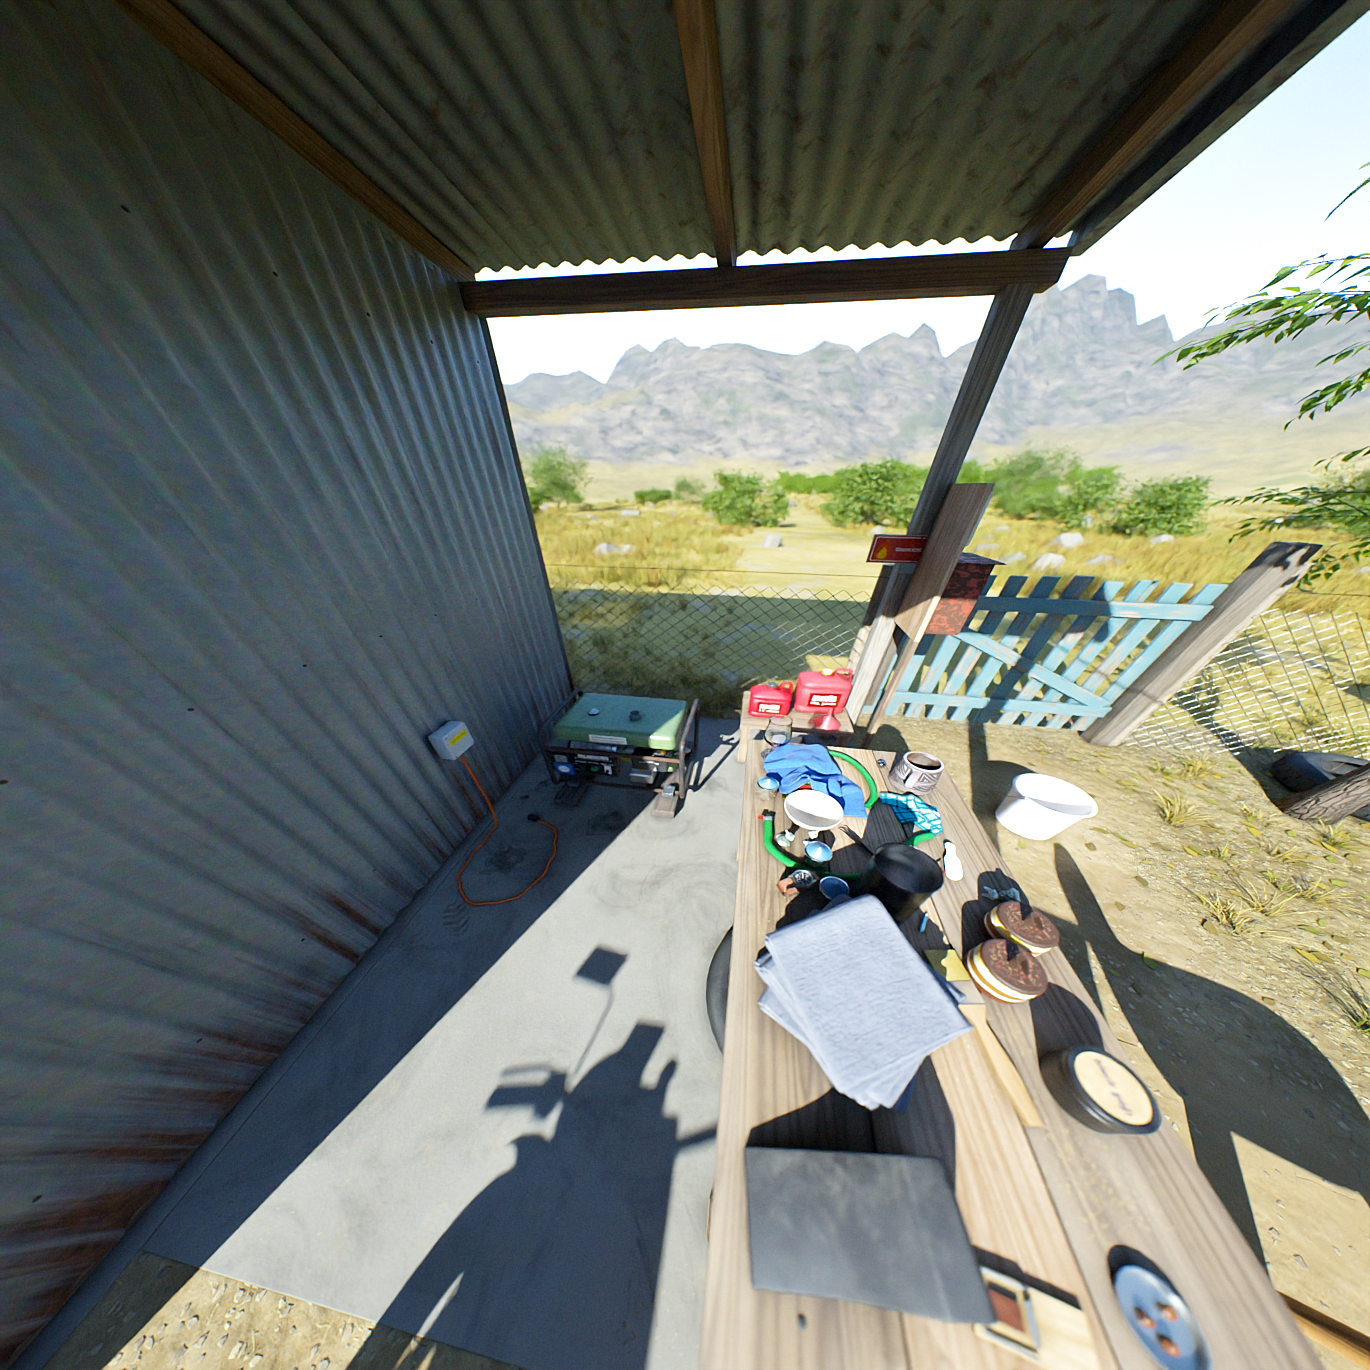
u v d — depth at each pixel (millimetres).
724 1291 385
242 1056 933
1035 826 1645
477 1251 771
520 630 1838
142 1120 781
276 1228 792
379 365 1041
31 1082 639
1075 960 1263
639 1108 950
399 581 1178
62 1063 669
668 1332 699
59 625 613
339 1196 829
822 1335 366
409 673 1274
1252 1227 807
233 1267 752
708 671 3055
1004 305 1126
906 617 1657
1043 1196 439
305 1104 951
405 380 1117
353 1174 855
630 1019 1109
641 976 1206
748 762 1127
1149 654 1999
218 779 823
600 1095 970
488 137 880
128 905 714
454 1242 780
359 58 739
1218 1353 360
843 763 1127
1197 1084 1001
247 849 890
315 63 751
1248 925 1371
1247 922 1380
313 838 1036
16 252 540
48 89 541
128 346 644
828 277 1139
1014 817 1700
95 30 575
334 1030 1079
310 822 1012
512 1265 758
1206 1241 414
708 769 2093
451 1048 1048
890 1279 359
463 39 702
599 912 1386
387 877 1275
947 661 2191
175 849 778
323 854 1068
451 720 1464
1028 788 1791
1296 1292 742
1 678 573
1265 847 1673
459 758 1561
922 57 716
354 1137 903
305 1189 836
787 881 743
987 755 2233
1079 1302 382
